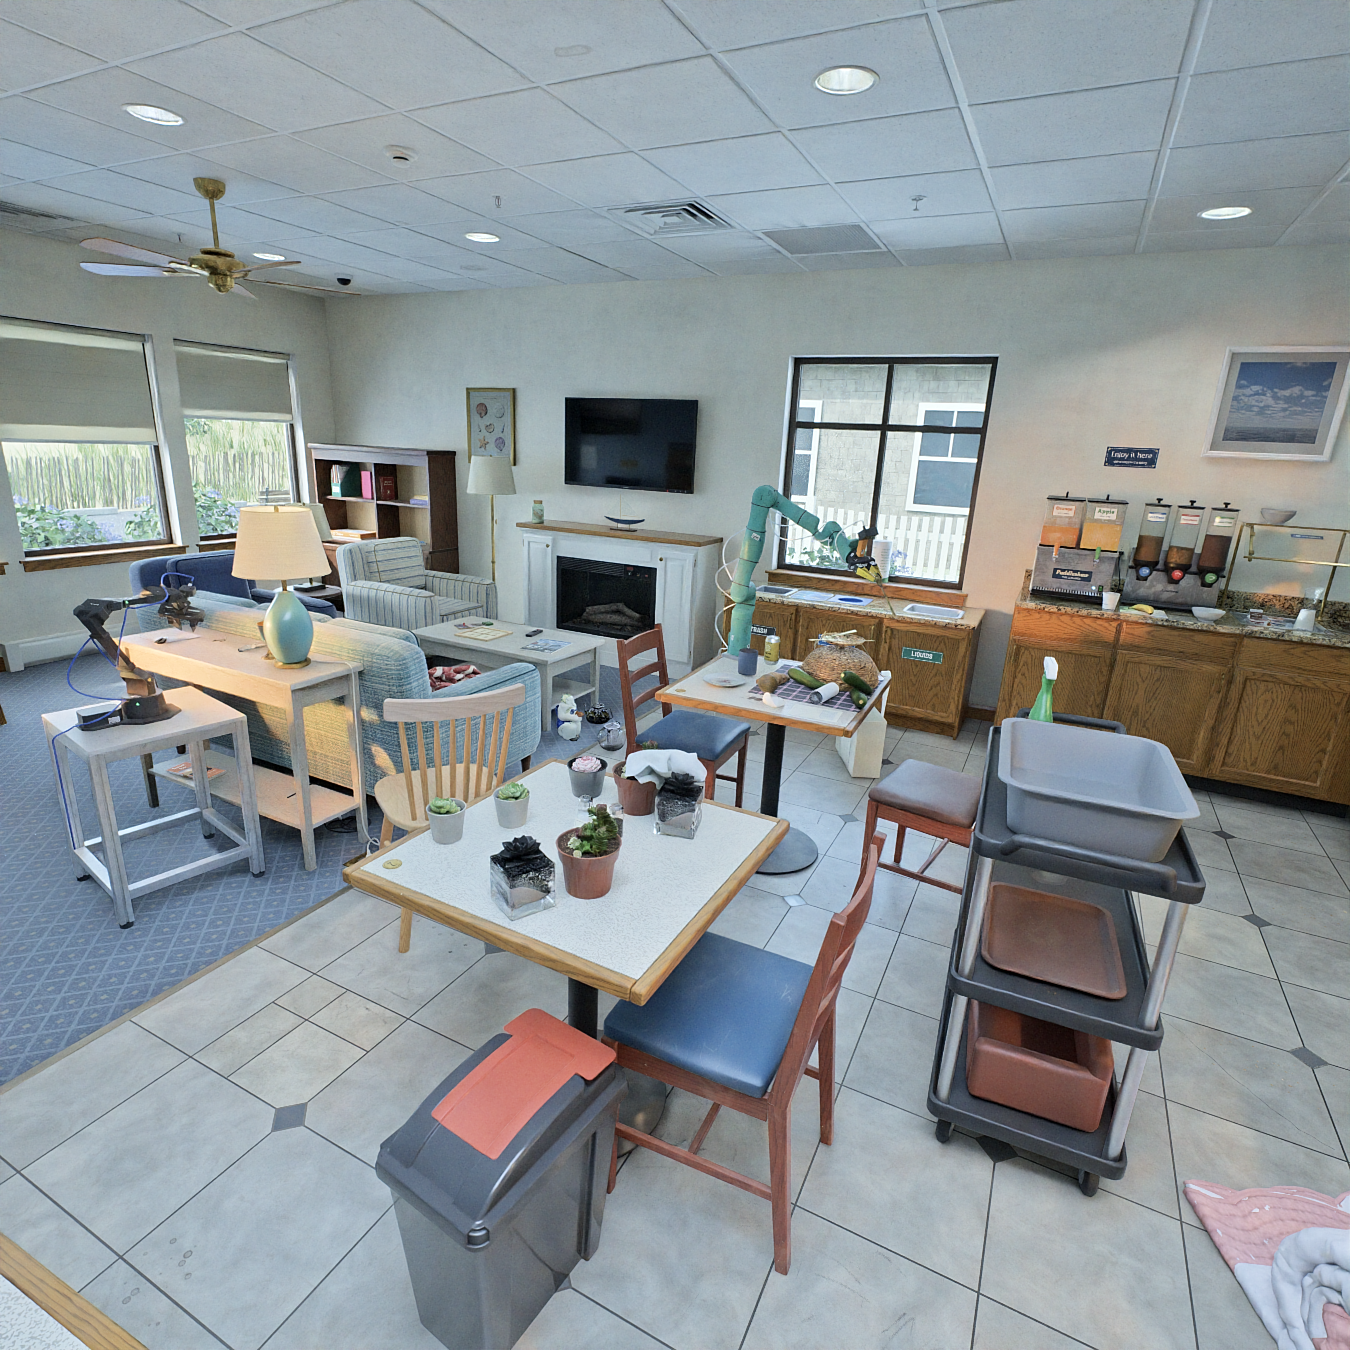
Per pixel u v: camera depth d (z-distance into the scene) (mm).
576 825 1808
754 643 5149
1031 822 1693
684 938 1499
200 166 3428
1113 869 1557
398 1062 2131
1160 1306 1604
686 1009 1688
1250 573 4275
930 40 2102
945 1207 1793
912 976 2579
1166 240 3874
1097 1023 1649
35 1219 1672
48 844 3127
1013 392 4582
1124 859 1484
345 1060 2130
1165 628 3986
